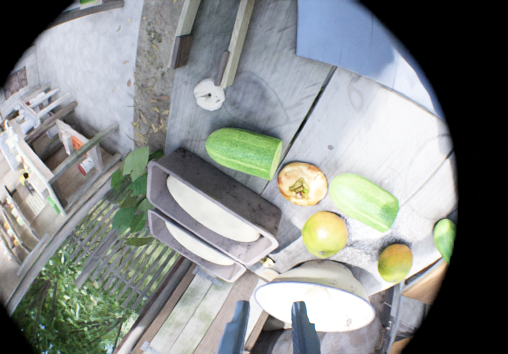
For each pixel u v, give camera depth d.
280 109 0.266
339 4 0.122
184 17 0.200
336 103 0.220
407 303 1.242
